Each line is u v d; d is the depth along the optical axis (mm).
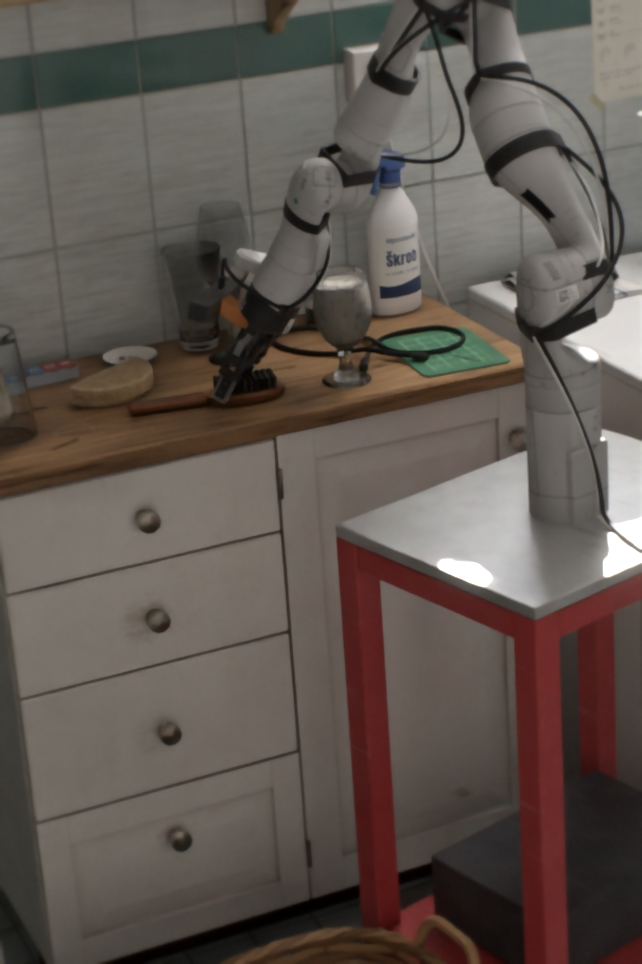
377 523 2744
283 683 3154
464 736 3321
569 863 2883
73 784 3064
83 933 3157
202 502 3006
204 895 3222
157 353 3259
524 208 3502
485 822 3389
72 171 3171
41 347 3238
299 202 2886
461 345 3198
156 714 3083
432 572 2621
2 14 3057
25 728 3006
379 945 2895
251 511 3042
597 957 2845
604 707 3126
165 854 3166
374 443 3089
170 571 3020
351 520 2758
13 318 3205
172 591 3031
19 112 3113
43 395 3119
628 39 3481
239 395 3025
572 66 3456
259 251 3334
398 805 3311
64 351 3255
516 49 2723
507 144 2657
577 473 2680
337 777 3254
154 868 3166
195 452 2943
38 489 2903
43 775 3040
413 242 3328
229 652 3100
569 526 2698
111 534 2964
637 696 3227
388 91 2799
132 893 3164
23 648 2964
